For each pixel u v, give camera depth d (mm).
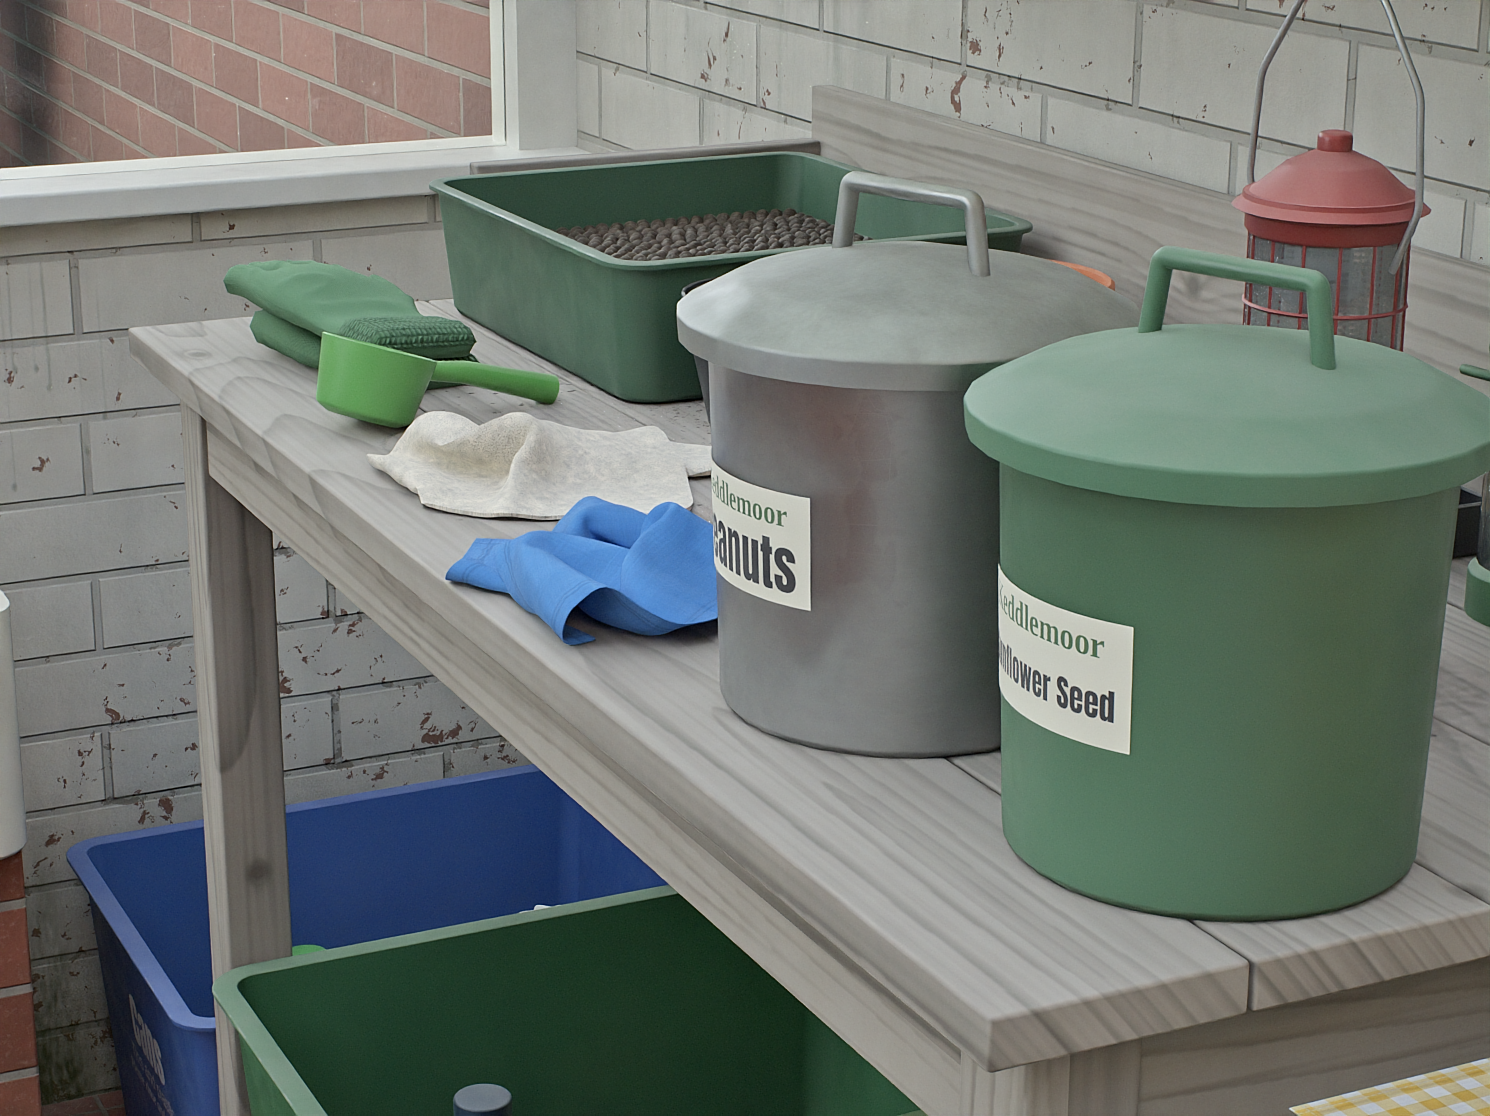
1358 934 1060
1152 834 1061
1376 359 1078
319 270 1903
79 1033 2753
